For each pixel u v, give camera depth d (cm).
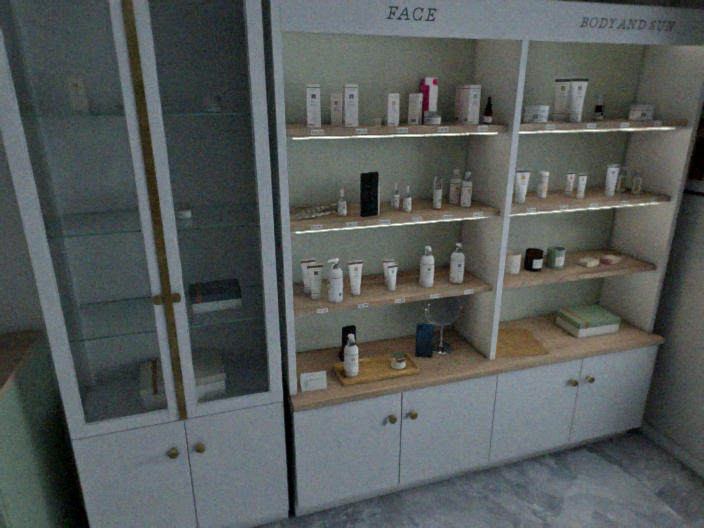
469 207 197.6
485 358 213.5
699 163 216.5
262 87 147.1
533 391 219.0
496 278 200.7
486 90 194.8
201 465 181.1
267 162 154.4
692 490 223.0
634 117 209.2
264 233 161.2
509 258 215.1
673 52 211.4
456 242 225.8
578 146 229.8
